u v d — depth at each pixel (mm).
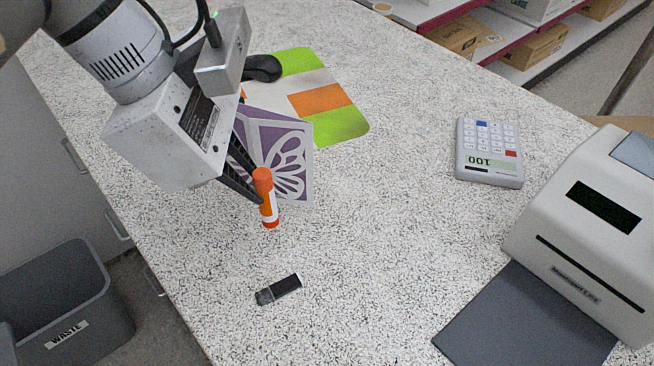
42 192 1231
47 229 1316
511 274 514
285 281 502
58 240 1368
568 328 468
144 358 1334
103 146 669
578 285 470
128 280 1519
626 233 419
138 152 324
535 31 1906
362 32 922
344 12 985
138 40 301
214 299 494
